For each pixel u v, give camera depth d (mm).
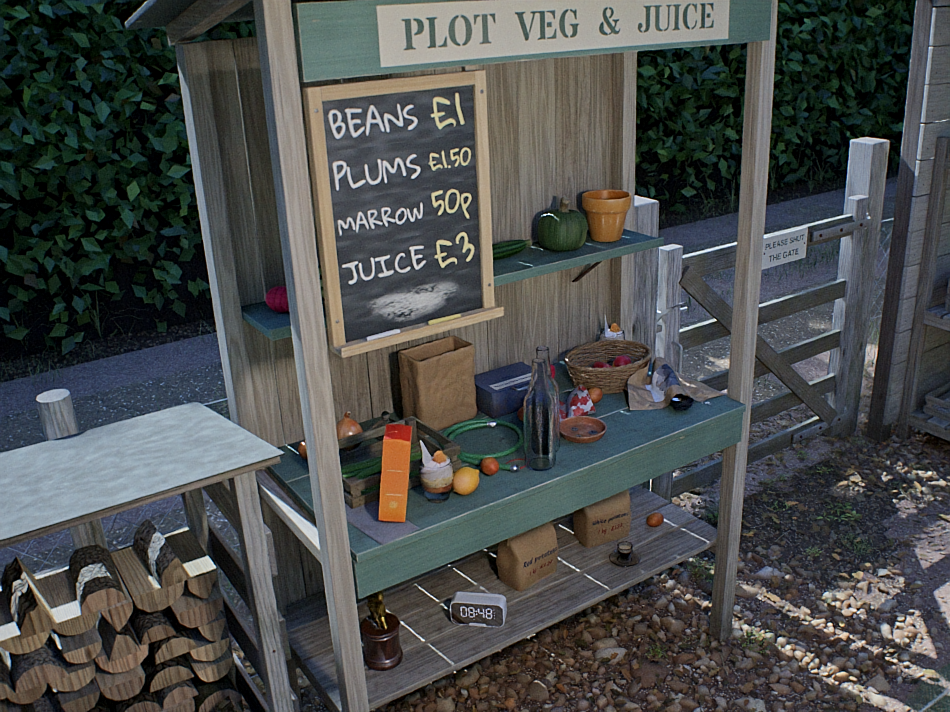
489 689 2715
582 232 2533
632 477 2357
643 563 2664
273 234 2224
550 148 2608
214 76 2034
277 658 1957
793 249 3422
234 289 2157
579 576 2620
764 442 3695
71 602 1979
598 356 2765
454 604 2417
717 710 2596
